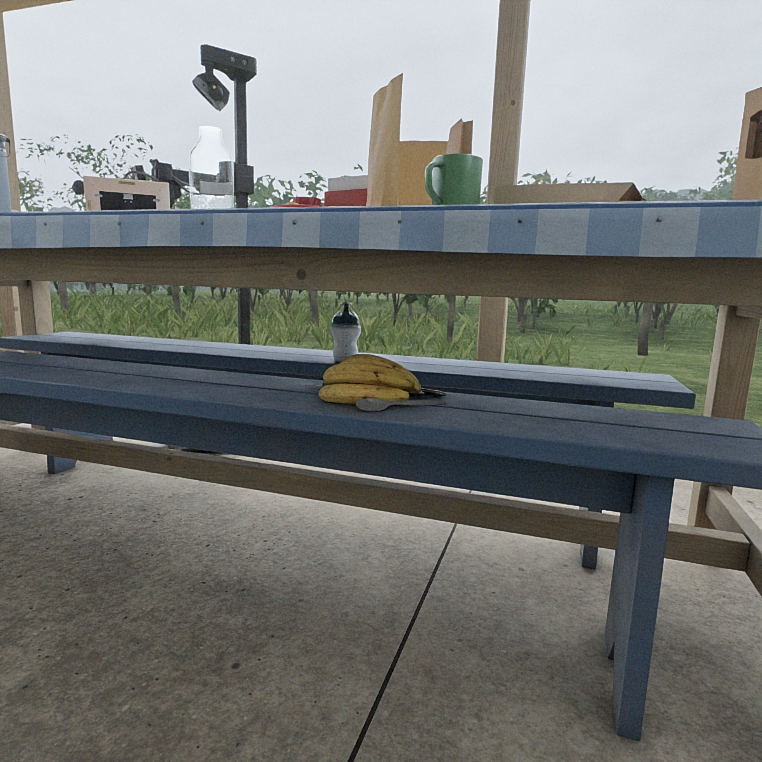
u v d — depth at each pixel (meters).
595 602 1.110
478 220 0.688
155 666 0.886
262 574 1.176
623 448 0.700
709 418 0.883
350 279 0.829
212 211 0.809
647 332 5.935
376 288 0.819
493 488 0.891
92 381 1.028
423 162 1.334
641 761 0.735
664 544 0.722
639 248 0.633
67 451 1.507
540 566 1.249
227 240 0.803
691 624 1.046
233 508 1.514
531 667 0.912
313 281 0.849
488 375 1.253
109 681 0.850
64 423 1.184
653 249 0.629
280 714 0.796
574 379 1.235
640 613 0.744
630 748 0.756
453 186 0.827
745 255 0.597
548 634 1.002
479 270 0.766
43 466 1.799
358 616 1.038
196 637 0.961
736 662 0.941
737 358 1.218
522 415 0.870
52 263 1.011
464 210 0.692
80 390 0.988
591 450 0.712
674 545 1.039
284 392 0.982
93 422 1.156
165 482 1.691
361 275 0.823
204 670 0.881
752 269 0.662
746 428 0.823
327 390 0.895
